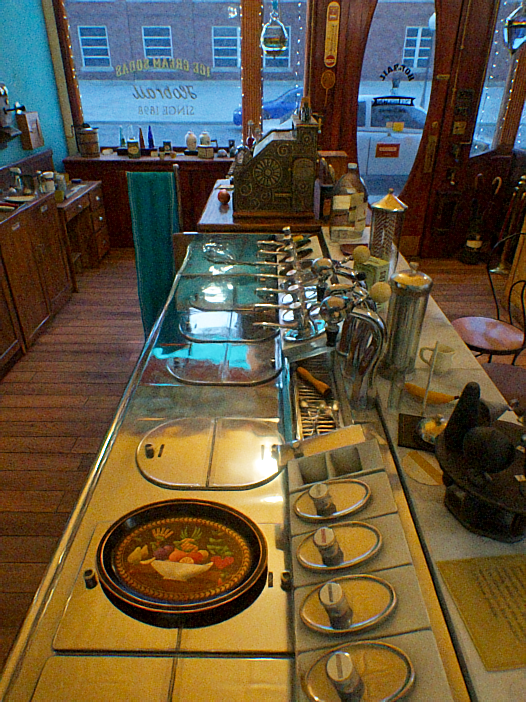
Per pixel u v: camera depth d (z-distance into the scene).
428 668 0.686
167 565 1.093
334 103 4.618
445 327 1.571
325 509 0.966
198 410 1.620
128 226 5.523
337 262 1.329
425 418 1.085
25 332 3.546
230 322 2.146
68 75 5.209
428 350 1.443
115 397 3.093
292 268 1.963
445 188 5.021
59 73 5.199
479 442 0.789
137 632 0.969
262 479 1.336
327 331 1.140
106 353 3.566
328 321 1.115
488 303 4.340
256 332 2.075
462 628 0.728
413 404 1.212
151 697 0.870
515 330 2.292
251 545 1.132
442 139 4.763
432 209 5.099
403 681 0.672
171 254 2.677
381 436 1.139
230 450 1.436
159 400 1.669
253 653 0.943
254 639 0.958
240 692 0.877
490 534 0.866
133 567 1.091
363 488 0.978
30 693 0.888
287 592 1.044
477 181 5.362
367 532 0.889
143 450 1.436
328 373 1.577
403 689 0.662
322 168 3.124
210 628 0.977
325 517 0.946
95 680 0.893
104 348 3.629
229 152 5.618
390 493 0.959
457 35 4.352
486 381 1.302
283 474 1.366
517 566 0.817
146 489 1.317
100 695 0.872
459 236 5.509
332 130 4.735
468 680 0.681
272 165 2.548
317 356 1.546
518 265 4.041
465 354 1.424
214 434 1.492
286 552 1.130
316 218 2.679
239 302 2.339
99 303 4.318
